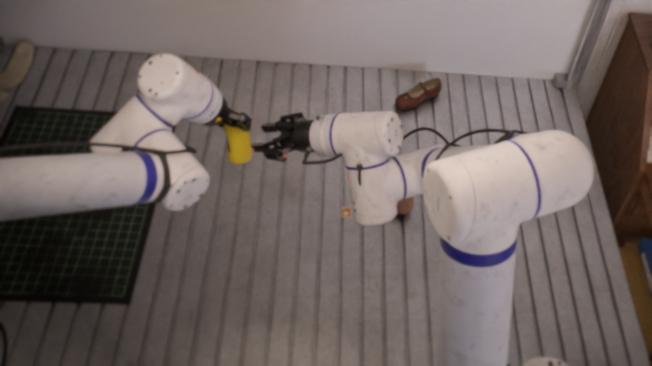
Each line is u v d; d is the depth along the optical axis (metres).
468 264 1.339
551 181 1.328
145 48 2.582
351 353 1.973
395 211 1.865
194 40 2.571
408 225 2.264
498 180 1.295
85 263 2.041
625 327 2.135
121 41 2.556
